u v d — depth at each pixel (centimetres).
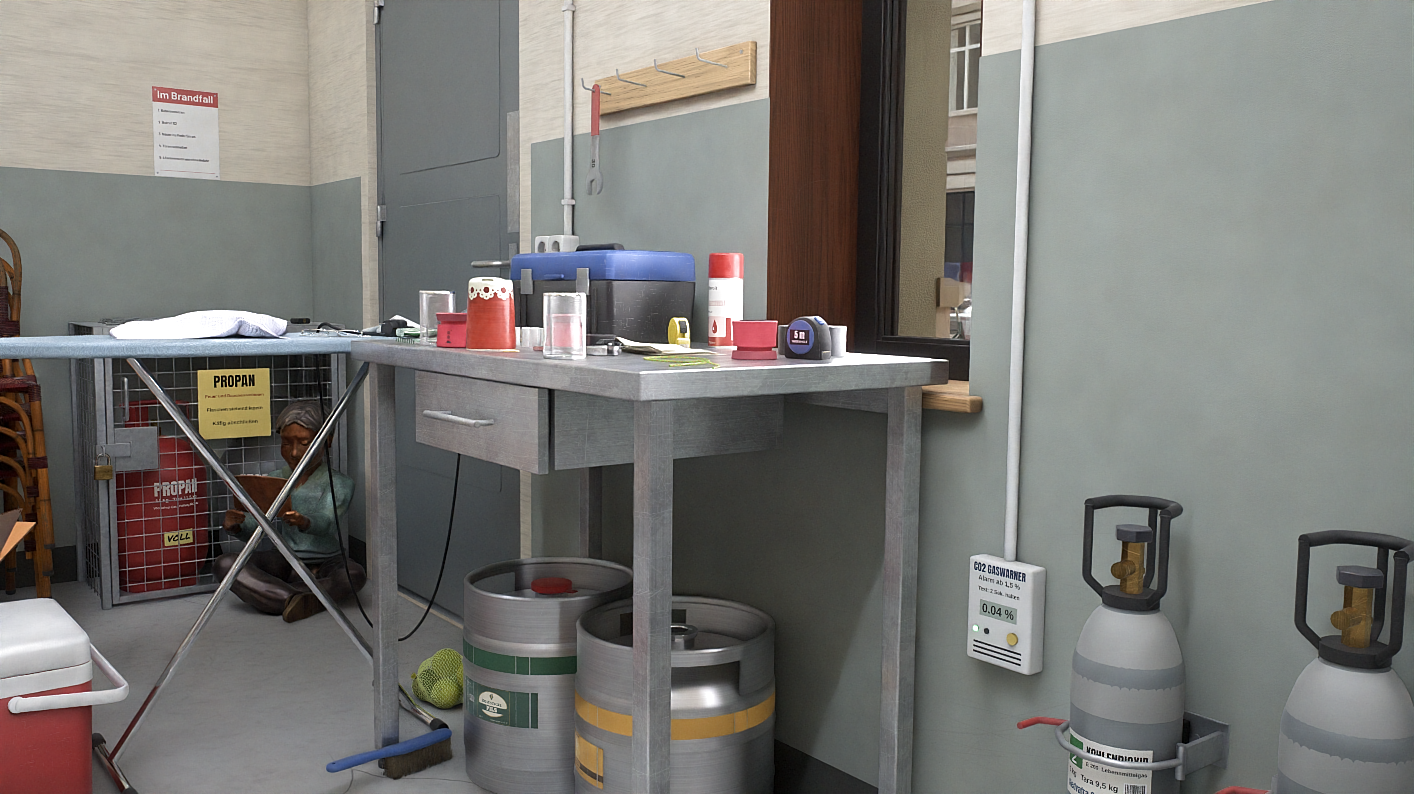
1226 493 150.9
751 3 222.3
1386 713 124.5
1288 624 145.2
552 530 292.7
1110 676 147.3
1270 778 147.9
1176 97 154.0
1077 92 166.0
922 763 195.6
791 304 226.5
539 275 236.8
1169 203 155.5
